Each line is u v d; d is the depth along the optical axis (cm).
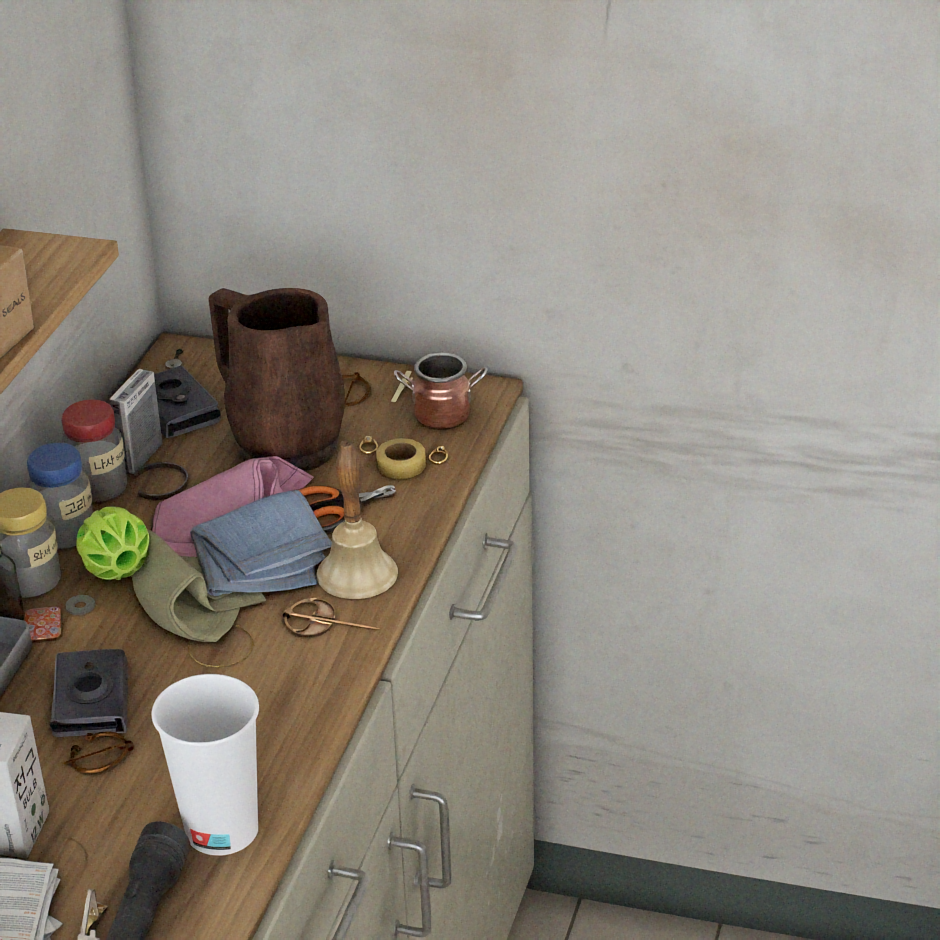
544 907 287.3
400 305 242.1
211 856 179.0
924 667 249.4
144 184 242.4
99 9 223.5
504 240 233.2
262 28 226.8
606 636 260.8
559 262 232.8
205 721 179.5
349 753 191.3
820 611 249.2
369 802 197.7
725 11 210.5
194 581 204.9
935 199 215.3
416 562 213.1
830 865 271.8
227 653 201.9
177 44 231.0
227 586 207.5
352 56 225.7
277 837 180.8
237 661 200.8
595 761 273.2
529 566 253.2
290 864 179.6
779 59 211.7
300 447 224.1
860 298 224.4
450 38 221.1
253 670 199.7
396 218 235.6
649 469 244.9
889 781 260.9
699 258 227.4
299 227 240.0
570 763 274.6
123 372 244.3
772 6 208.7
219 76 231.8
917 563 241.3
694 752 267.4
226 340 229.4
